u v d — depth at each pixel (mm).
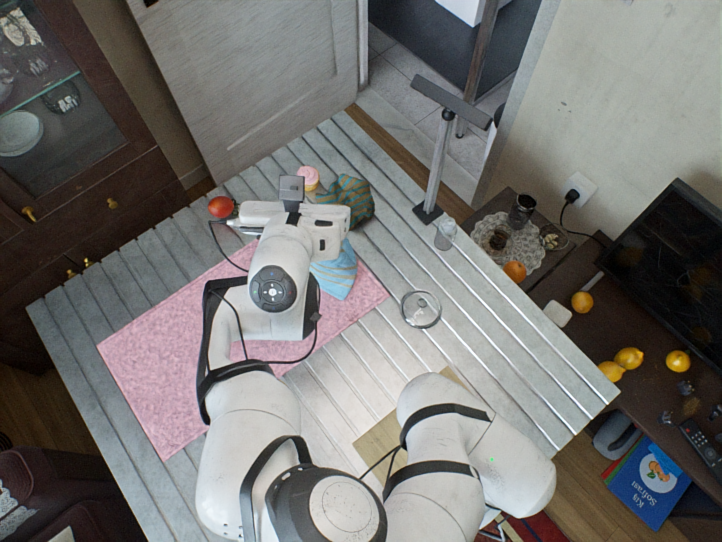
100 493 1462
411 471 603
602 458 1726
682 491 1588
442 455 625
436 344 1157
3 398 1839
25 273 1389
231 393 590
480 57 1852
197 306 1198
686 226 1132
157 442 1072
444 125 976
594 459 1726
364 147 1387
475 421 695
